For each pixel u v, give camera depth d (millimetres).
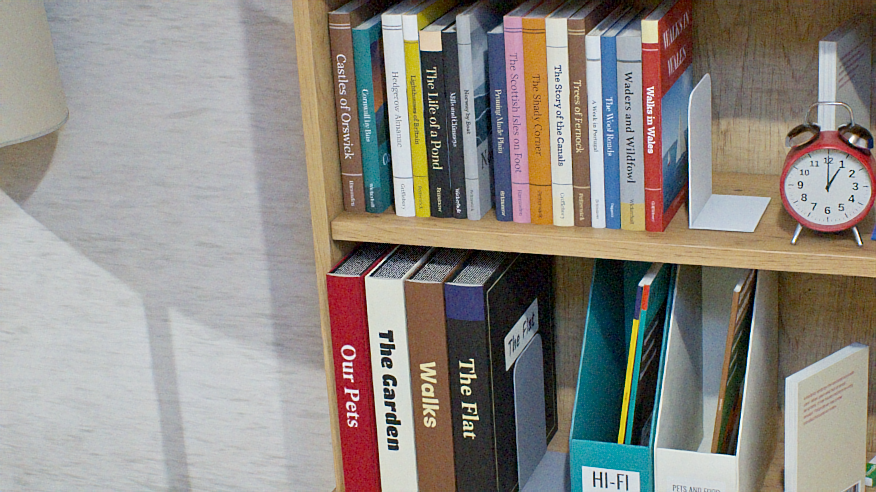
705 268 2134
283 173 2336
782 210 1958
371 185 2017
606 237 1910
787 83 2035
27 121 2179
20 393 2619
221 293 2436
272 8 2257
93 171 2437
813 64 2017
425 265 2019
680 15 1924
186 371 2502
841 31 1894
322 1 1953
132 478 2603
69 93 2406
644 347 1961
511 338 2051
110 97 2386
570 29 1871
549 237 1924
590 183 1930
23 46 2175
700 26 2046
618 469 1986
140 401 2549
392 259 2043
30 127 2184
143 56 2346
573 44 1875
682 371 2067
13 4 2160
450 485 2042
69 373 2575
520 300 2075
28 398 2617
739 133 2075
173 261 2444
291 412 2466
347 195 2031
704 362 2178
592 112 1895
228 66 2308
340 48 1968
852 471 2012
